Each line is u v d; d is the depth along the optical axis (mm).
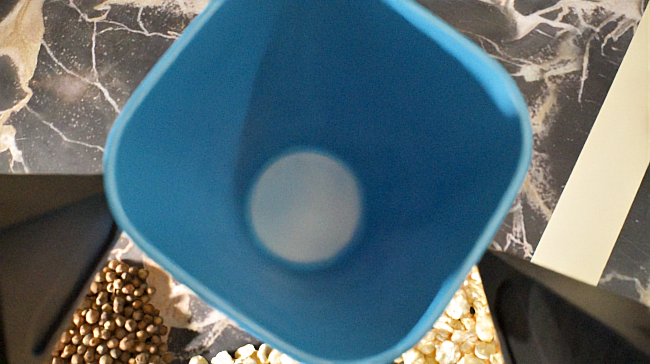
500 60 309
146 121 85
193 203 117
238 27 95
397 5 88
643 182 284
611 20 311
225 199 149
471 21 316
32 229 56
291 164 179
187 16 330
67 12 337
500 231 282
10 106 321
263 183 177
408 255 110
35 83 324
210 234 121
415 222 123
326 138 169
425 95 108
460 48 87
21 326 57
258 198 176
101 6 336
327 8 100
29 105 321
